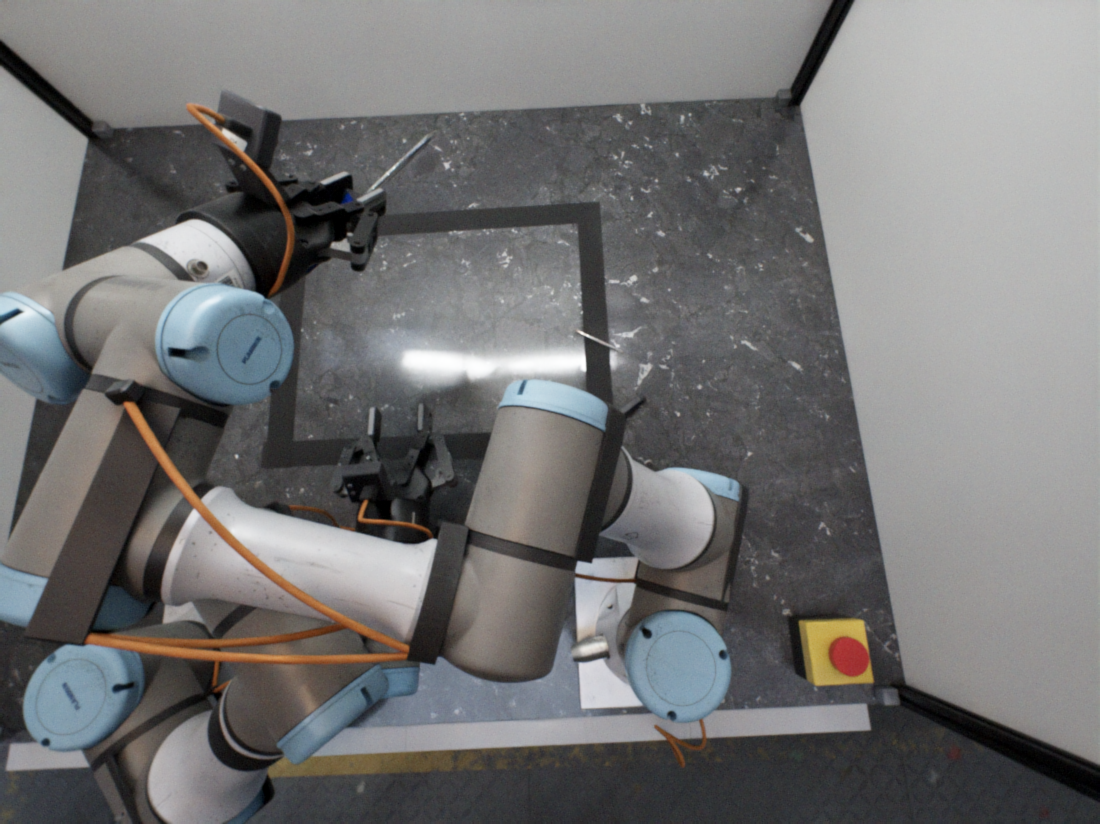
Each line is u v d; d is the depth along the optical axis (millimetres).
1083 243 394
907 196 589
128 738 439
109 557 233
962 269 514
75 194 806
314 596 266
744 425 711
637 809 1352
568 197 798
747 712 631
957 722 528
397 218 793
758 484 692
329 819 1355
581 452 307
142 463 243
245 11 668
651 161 812
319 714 331
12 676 647
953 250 524
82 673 441
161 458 237
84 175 817
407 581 278
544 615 288
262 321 274
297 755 330
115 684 439
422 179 809
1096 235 384
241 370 268
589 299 758
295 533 273
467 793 1365
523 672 279
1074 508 411
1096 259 385
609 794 1361
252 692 341
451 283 766
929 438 572
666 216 789
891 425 637
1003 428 474
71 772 1387
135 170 819
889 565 655
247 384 272
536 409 307
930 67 544
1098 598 396
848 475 694
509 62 755
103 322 262
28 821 1361
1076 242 399
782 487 691
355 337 748
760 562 669
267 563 260
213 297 252
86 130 814
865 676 587
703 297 757
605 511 337
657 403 720
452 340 745
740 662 642
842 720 628
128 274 308
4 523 683
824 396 720
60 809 1367
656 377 729
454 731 630
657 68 776
